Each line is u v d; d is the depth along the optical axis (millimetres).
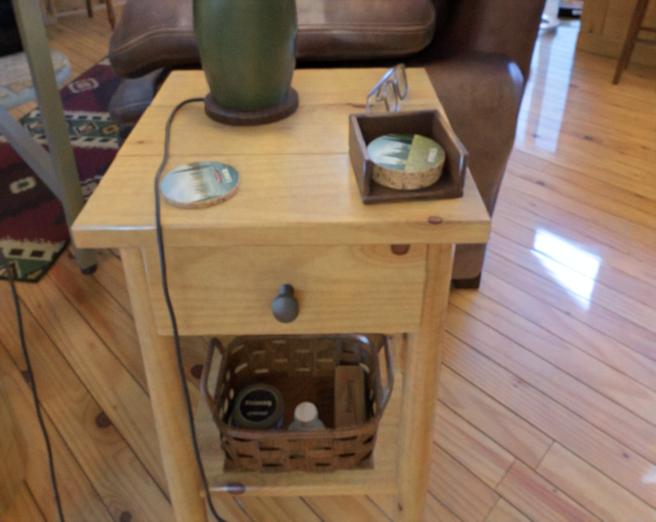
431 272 649
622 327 1366
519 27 1154
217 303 648
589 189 1900
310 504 1010
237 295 643
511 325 1375
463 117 1119
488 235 579
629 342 1326
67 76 2833
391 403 967
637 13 2538
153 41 1038
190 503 836
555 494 1021
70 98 2586
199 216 583
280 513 996
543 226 1722
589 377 1241
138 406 1187
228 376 1018
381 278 635
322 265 626
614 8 2945
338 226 572
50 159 1564
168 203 604
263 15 704
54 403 1195
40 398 1206
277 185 634
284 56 750
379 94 774
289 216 581
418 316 660
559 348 1312
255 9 698
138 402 1195
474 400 1193
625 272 1538
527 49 1177
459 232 577
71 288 1501
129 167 671
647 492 1023
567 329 1362
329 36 1047
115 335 1357
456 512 995
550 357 1289
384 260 624
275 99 775
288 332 669
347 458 843
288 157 689
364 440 837
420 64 1123
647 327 1365
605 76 2790
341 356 993
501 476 1051
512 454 1089
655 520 981
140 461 1084
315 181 640
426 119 678
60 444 1114
